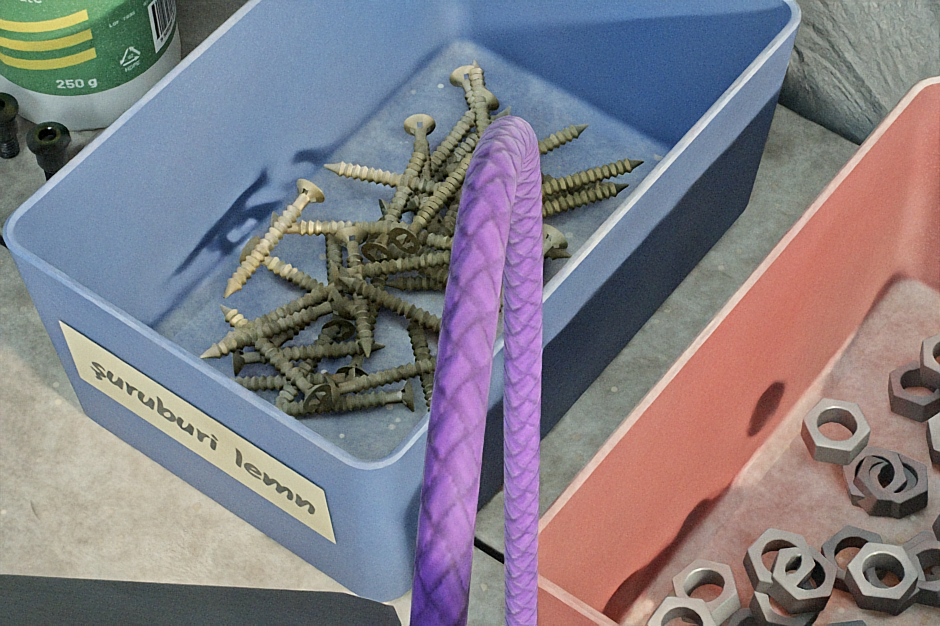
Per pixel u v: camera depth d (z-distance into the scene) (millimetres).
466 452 170
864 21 569
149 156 525
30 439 546
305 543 511
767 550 499
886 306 561
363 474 459
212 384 473
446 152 575
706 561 502
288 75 556
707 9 549
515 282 238
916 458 537
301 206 545
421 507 170
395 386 550
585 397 551
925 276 561
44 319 511
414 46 599
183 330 561
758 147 556
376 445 540
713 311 565
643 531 497
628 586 505
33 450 544
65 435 546
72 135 601
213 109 537
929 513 528
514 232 229
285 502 497
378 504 471
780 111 603
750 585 517
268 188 572
